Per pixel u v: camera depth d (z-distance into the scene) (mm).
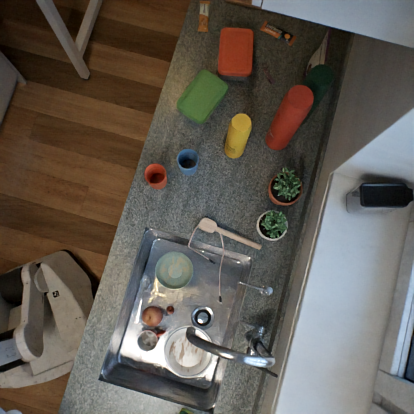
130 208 1247
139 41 2334
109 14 2359
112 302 1203
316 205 1148
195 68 1320
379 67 924
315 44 1336
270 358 832
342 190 1065
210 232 1200
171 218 1243
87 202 2187
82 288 1858
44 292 1864
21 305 1704
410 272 936
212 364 1390
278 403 983
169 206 1249
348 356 1000
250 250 1230
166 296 1424
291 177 1111
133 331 1405
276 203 1211
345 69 1258
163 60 2318
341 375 993
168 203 1251
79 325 1720
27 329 1460
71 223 2169
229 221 1243
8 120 2256
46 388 2040
